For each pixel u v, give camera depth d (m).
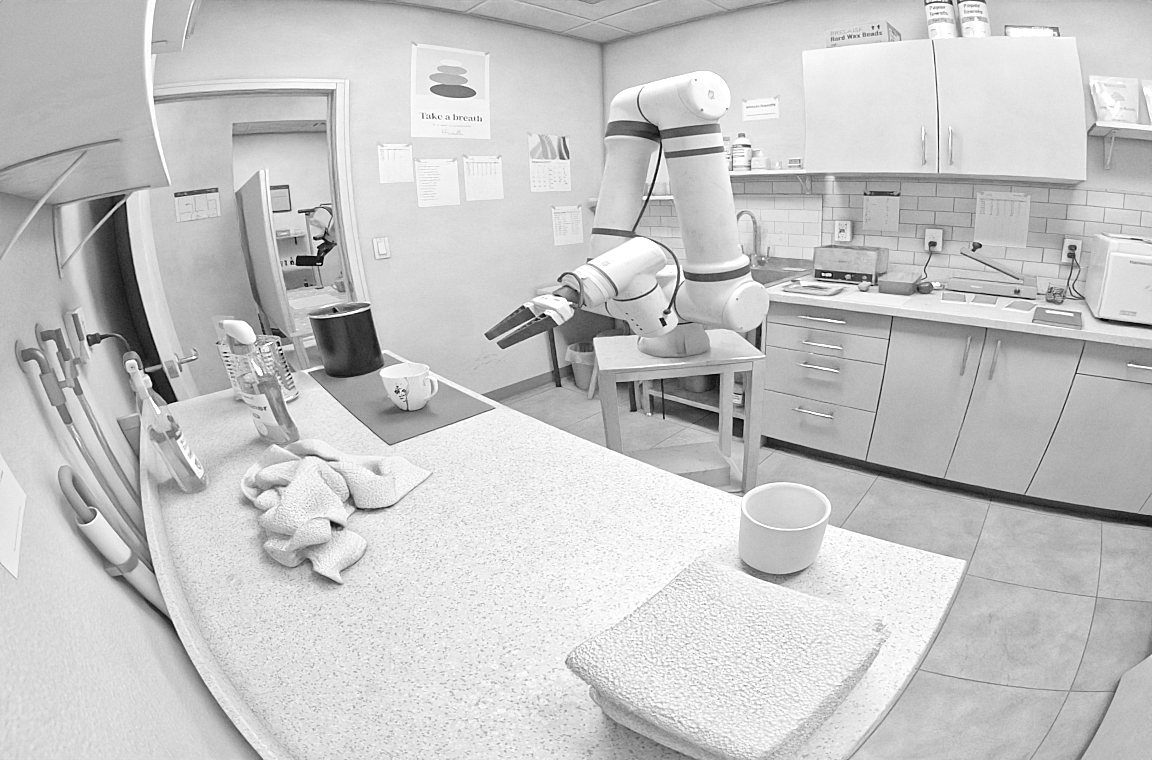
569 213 2.755
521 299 2.609
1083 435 1.246
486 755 0.167
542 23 2.183
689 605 0.277
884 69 1.540
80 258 0.592
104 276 0.819
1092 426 1.224
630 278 0.936
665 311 1.006
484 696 0.239
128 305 1.112
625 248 0.950
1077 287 1.598
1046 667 0.664
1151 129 1.098
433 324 2.215
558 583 0.395
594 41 2.557
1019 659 0.734
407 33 1.740
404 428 0.713
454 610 0.343
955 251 1.885
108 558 0.204
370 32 1.607
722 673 0.211
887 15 1.699
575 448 0.676
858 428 1.749
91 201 0.701
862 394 1.706
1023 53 1.232
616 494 0.559
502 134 2.295
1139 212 1.383
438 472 0.593
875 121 1.632
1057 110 1.242
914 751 0.490
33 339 0.280
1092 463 1.234
